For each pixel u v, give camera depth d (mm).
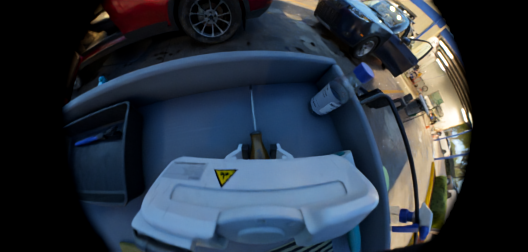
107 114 92
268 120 190
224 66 142
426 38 1843
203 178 76
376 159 136
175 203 51
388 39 1446
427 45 2185
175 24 760
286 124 195
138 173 99
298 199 65
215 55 129
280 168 93
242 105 189
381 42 1533
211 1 755
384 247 85
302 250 121
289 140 186
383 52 1735
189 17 757
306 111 215
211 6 758
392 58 1632
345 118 191
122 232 59
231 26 1028
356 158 175
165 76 115
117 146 105
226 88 192
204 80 154
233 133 169
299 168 93
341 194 65
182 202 53
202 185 70
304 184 75
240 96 194
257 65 159
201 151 149
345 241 136
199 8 758
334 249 127
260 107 195
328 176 81
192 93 172
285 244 122
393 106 140
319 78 240
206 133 159
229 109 181
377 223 115
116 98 96
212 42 1132
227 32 1087
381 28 1208
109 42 483
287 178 82
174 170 78
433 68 3997
